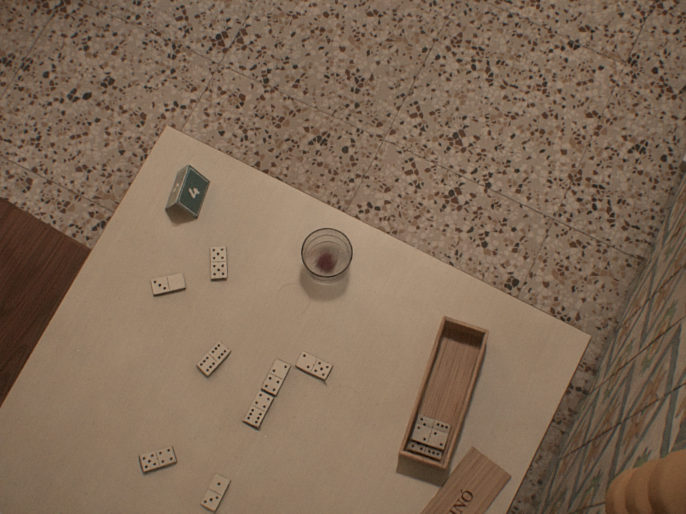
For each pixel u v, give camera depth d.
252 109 2.572
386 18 2.629
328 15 2.632
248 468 1.634
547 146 2.545
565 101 2.573
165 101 2.579
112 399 1.661
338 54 2.606
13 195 2.524
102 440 1.645
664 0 2.639
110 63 2.605
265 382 1.658
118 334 1.686
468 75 2.591
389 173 2.531
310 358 1.667
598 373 2.264
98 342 1.683
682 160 1.530
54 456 1.639
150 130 2.561
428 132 2.555
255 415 1.646
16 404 1.659
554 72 2.592
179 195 1.685
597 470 1.710
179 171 1.740
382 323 1.688
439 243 2.489
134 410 1.656
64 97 2.584
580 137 2.550
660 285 1.980
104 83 2.592
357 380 1.666
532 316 1.689
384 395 1.660
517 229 2.496
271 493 1.625
